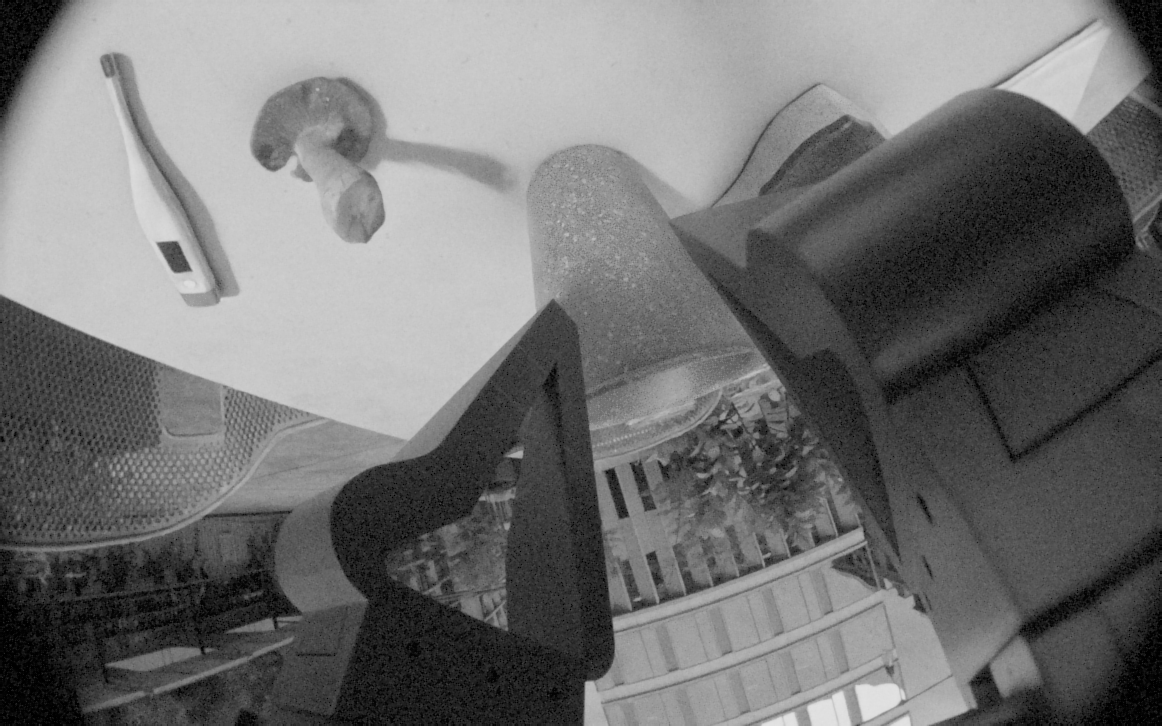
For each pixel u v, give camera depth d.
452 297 0.240
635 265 0.124
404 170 0.141
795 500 1.666
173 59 0.068
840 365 0.054
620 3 0.103
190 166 0.099
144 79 0.067
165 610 4.939
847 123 0.142
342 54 0.091
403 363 0.308
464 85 0.116
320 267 0.173
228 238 0.134
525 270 0.237
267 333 0.205
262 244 0.145
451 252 0.199
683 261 0.131
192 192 0.108
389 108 0.114
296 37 0.081
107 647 3.618
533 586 0.067
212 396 1.705
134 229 0.106
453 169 0.149
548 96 0.130
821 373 0.055
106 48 0.054
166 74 0.070
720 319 0.121
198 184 0.106
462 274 0.221
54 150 0.064
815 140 0.152
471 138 0.138
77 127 0.065
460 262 0.209
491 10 0.095
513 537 0.075
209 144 0.096
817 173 0.174
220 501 0.583
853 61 0.139
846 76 0.148
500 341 0.326
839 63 0.140
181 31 0.063
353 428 2.961
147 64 0.065
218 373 0.223
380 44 0.093
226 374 0.228
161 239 0.108
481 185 0.162
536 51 0.112
